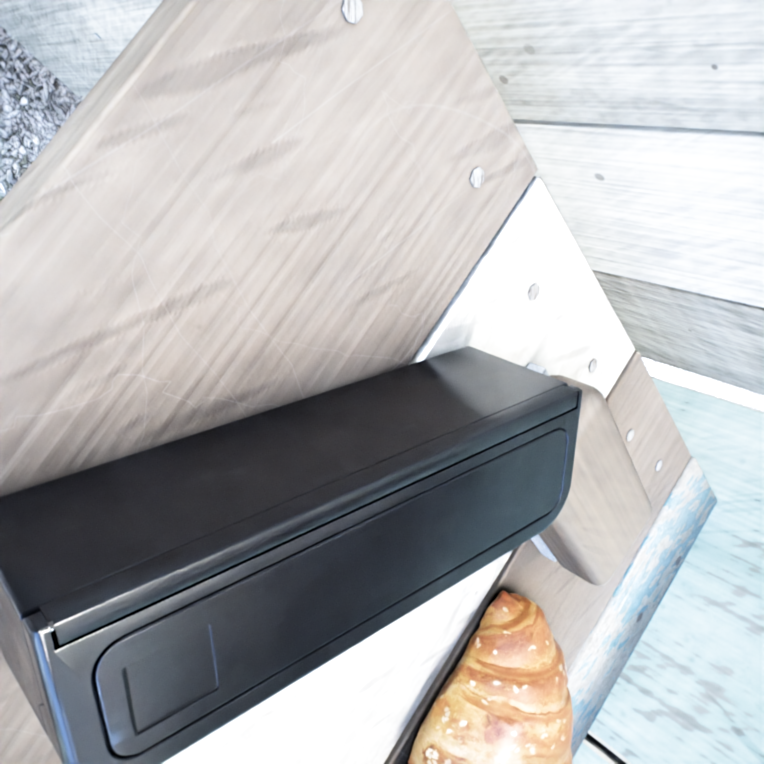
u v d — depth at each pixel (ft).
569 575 1.177
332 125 0.607
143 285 0.540
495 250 0.801
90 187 0.493
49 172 0.481
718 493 1.566
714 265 1.266
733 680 1.377
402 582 0.589
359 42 0.599
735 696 1.362
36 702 0.450
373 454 0.566
